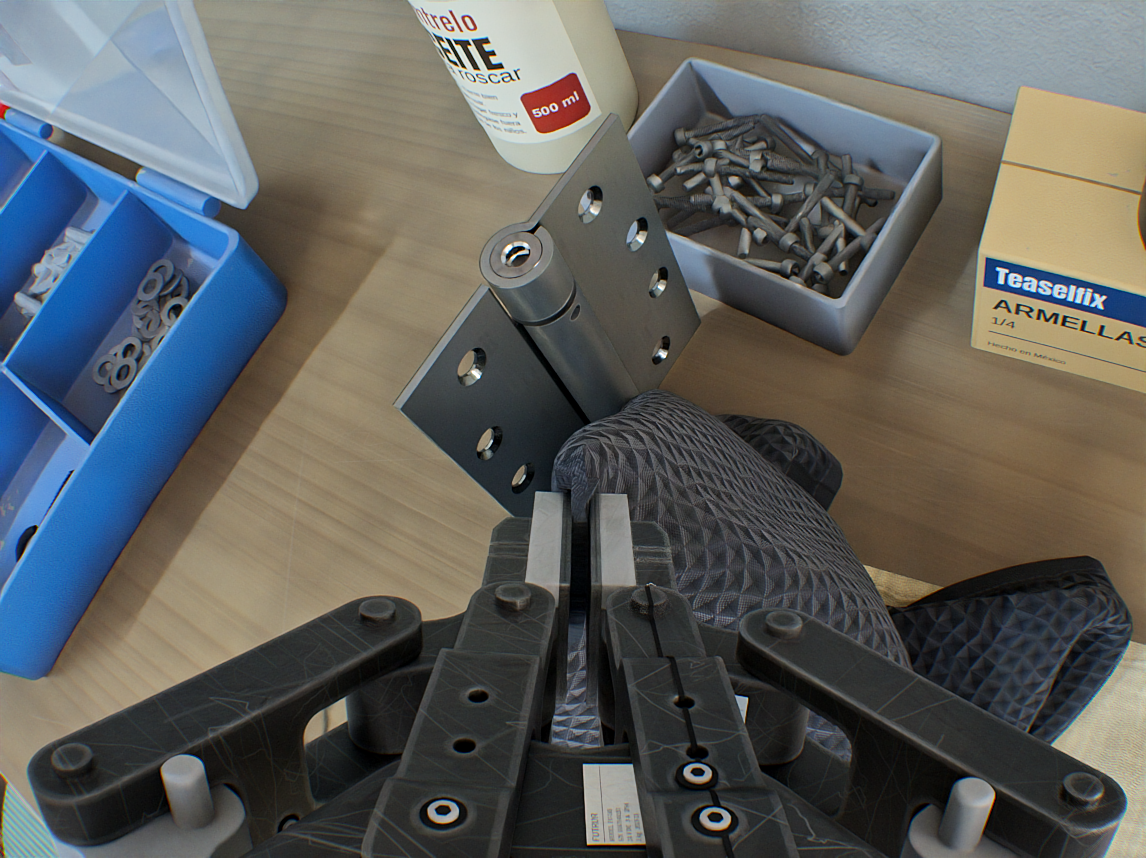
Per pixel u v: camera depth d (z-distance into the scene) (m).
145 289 0.460
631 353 0.326
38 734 0.372
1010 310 0.290
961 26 0.358
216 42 0.550
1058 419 0.302
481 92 0.369
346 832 0.091
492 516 0.351
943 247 0.342
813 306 0.315
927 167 0.319
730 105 0.383
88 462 0.362
